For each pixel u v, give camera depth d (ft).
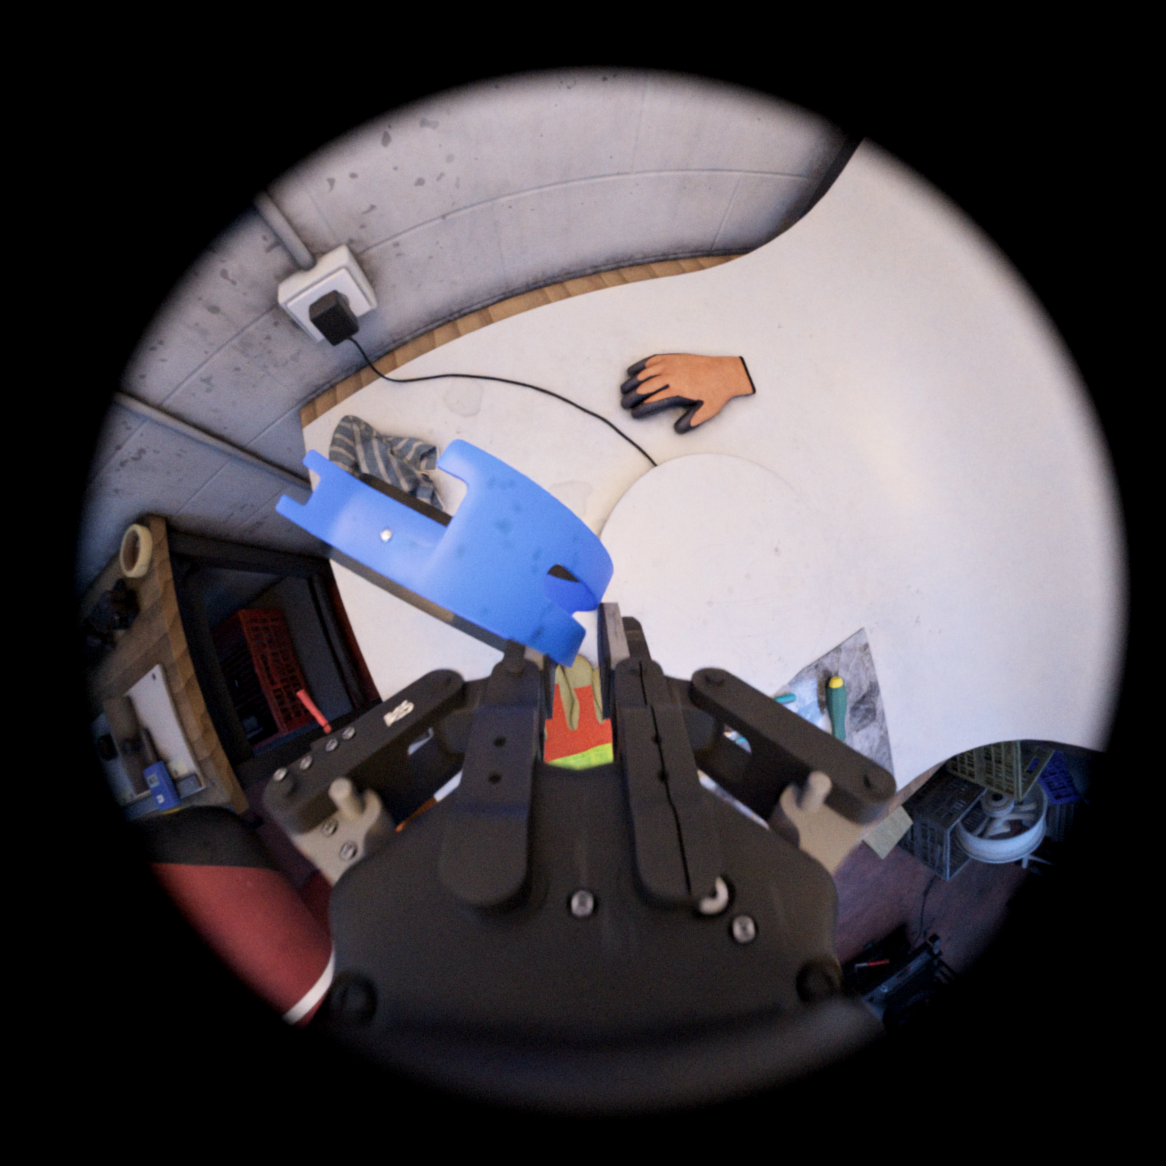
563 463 1.636
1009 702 1.341
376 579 0.571
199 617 1.738
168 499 1.315
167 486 1.239
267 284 0.795
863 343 1.450
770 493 1.546
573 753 1.503
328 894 1.004
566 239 1.375
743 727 0.264
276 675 2.906
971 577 1.436
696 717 0.303
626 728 0.236
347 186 0.637
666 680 0.336
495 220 1.101
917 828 3.760
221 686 1.763
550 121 0.687
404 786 0.245
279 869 0.672
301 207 0.614
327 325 0.994
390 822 0.212
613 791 0.212
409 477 1.463
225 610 3.090
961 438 1.256
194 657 1.506
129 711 1.142
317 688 3.384
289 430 1.680
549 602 0.334
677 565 1.510
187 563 1.659
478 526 0.284
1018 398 0.882
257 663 2.676
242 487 1.787
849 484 1.697
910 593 1.667
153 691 1.205
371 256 0.983
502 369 1.629
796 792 0.223
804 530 1.553
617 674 0.316
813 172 1.066
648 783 0.195
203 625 1.760
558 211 1.167
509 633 0.308
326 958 0.584
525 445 1.628
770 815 0.251
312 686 3.379
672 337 1.688
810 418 1.702
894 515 1.640
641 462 1.658
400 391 1.593
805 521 1.554
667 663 1.499
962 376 1.100
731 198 1.264
